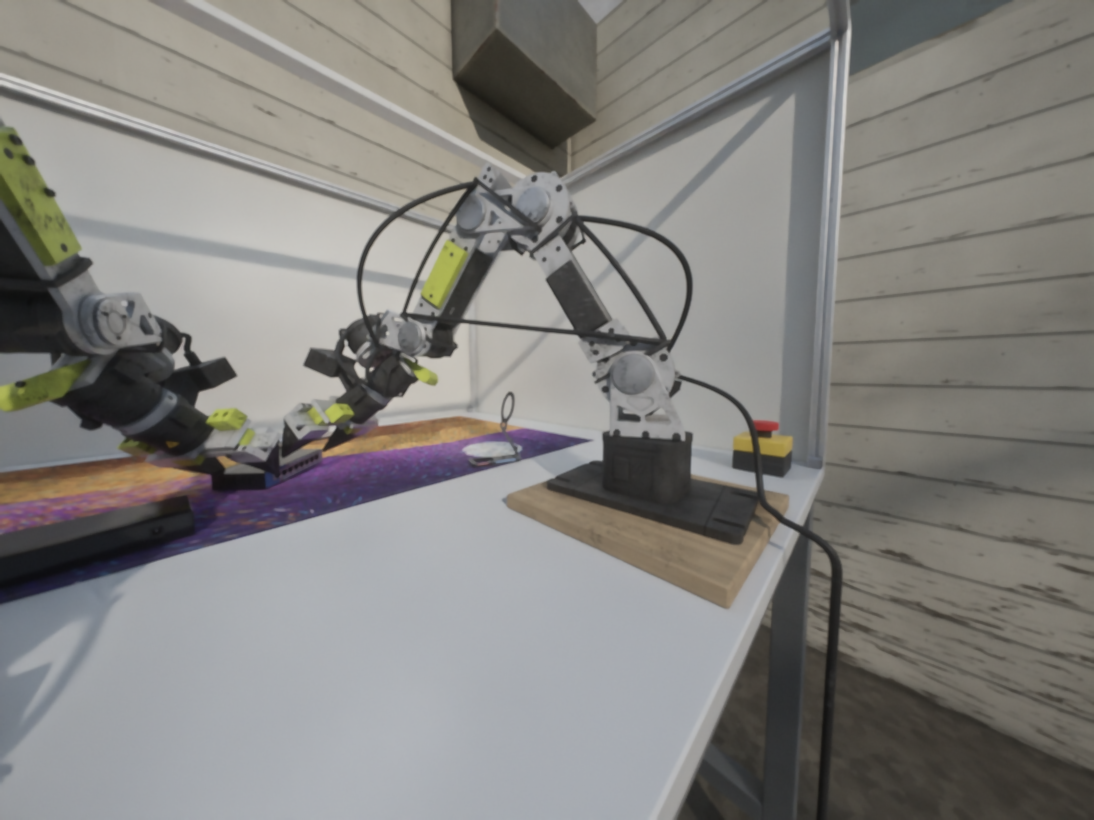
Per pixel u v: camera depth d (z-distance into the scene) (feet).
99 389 1.040
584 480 1.363
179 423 1.227
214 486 1.513
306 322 2.991
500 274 3.767
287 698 0.560
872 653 3.595
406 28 3.834
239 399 2.699
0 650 0.663
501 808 0.416
